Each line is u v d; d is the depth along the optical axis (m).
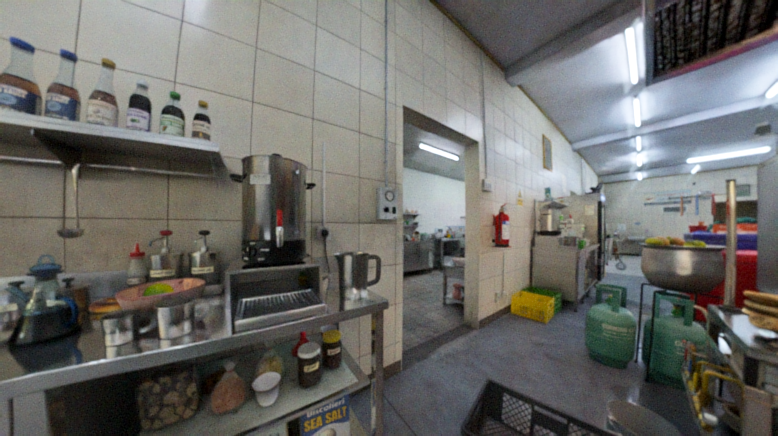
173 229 0.760
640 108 2.969
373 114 1.304
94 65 0.611
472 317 2.110
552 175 3.544
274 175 0.678
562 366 1.426
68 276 0.579
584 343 1.707
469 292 2.147
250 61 0.902
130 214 0.685
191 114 0.785
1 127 0.428
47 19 0.545
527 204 2.806
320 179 1.108
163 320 0.402
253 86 0.915
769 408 0.475
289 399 0.634
